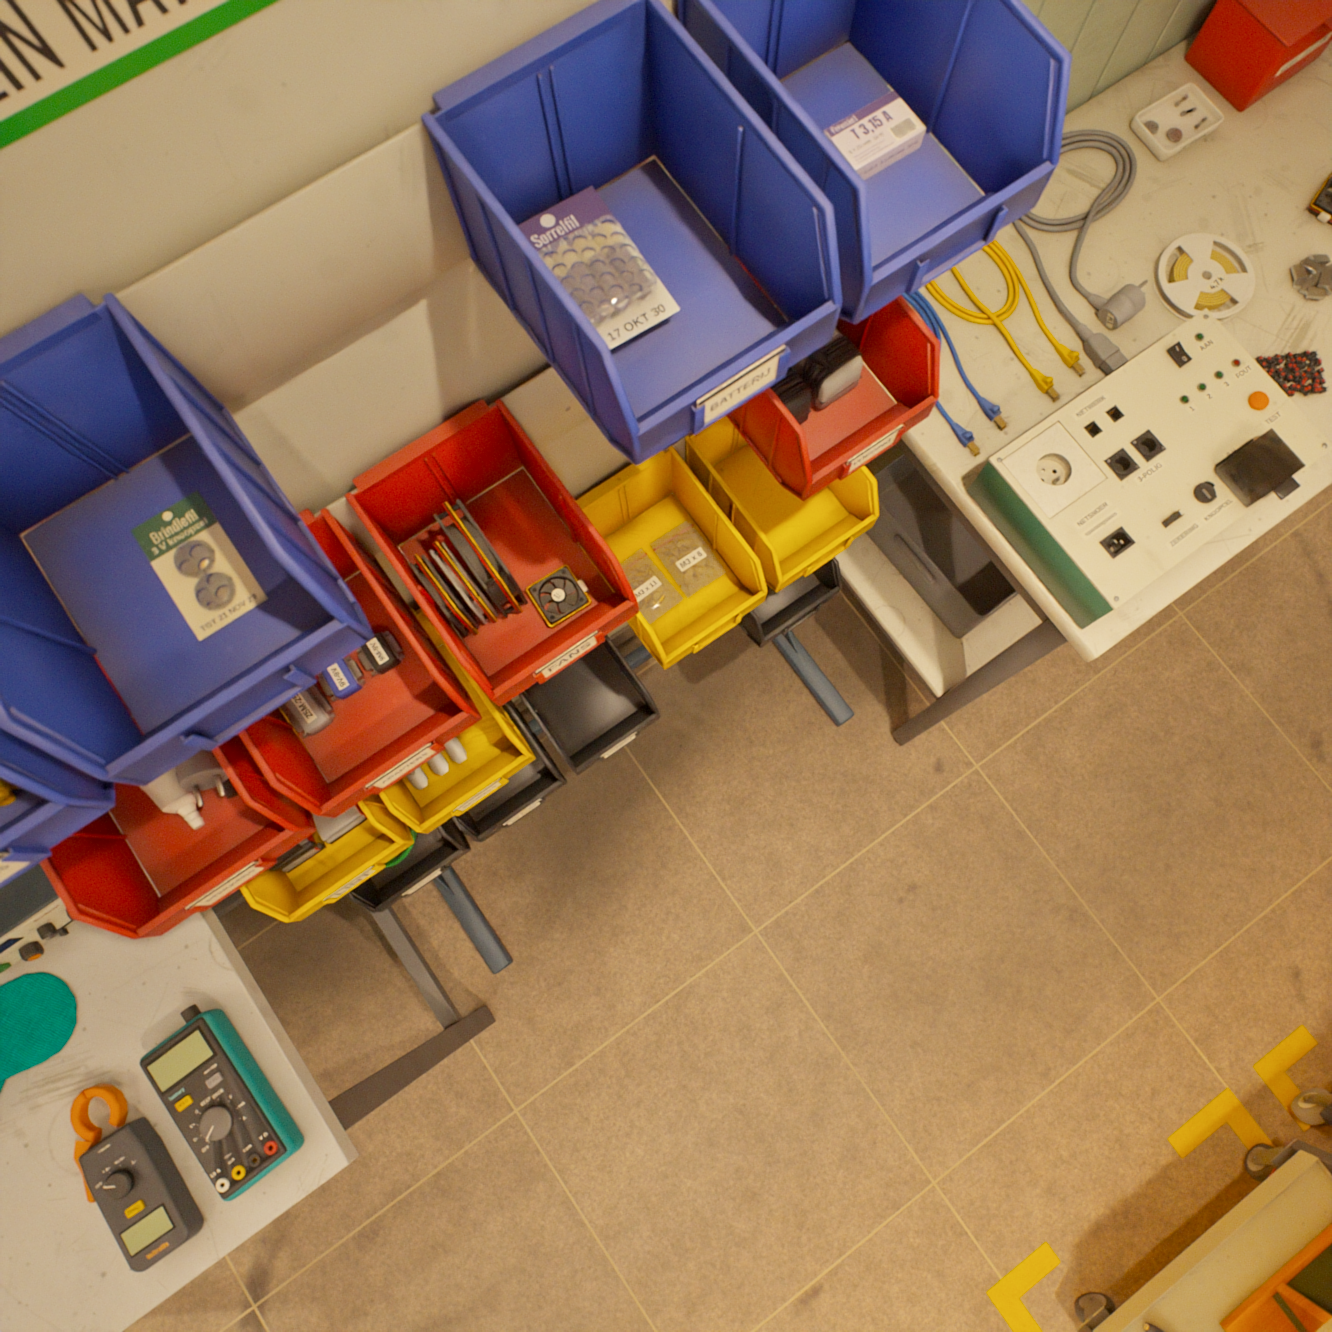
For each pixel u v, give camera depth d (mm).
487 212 438
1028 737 1762
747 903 1691
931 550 1431
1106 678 1788
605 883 1695
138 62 349
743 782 1737
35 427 436
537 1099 1617
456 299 567
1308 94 1055
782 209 453
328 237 453
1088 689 1783
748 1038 1642
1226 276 989
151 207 400
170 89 364
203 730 432
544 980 1658
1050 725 1767
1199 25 1078
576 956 1668
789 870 1704
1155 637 1807
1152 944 1685
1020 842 1720
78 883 605
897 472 1404
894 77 545
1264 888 1709
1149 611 923
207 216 419
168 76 359
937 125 539
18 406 421
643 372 513
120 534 488
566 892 1691
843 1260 1570
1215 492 864
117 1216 814
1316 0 972
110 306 404
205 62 363
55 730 390
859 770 1745
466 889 1669
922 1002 1659
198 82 368
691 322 519
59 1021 873
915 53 520
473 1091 1618
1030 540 895
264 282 452
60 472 468
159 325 436
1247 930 1692
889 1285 1563
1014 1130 1616
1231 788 1747
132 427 472
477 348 620
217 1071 832
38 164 358
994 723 1767
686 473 913
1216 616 1817
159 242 416
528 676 678
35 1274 832
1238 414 884
